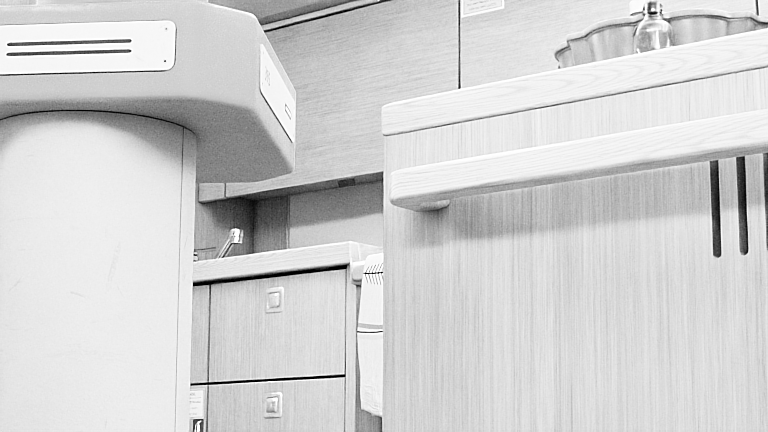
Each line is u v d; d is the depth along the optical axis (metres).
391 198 1.436
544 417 1.362
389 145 1.524
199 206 3.256
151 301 1.175
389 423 1.473
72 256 1.155
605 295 1.340
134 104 1.159
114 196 1.170
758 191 1.260
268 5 3.161
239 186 3.178
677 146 1.243
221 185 3.212
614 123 1.360
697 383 1.270
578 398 1.342
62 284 1.151
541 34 2.742
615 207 1.346
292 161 1.387
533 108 1.418
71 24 1.163
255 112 1.193
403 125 1.512
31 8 1.170
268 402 2.424
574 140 1.316
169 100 1.150
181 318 1.206
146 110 1.177
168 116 1.196
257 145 1.293
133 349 1.159
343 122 3.017
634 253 1.327
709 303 1.274
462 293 1.440
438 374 1.444
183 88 1.148
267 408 2.425
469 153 1.459
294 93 1.403
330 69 3.061
